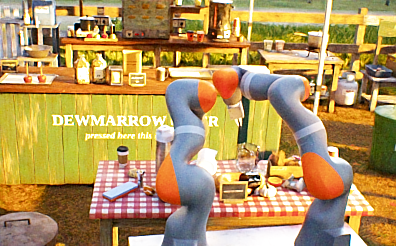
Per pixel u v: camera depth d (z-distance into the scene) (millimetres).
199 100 2264
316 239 2287
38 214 2972
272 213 2584
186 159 2151
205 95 2263
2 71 4588
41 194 4430
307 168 2214
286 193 2745
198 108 2306
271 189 2686
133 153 4529
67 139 4425
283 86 2257
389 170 5104
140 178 2715
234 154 4627
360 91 7227
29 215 2940
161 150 2803
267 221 2655
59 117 4351
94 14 7411
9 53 7521
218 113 4478
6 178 4494
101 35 6495
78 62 4285
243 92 2475
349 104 6948
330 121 6499
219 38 6530
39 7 6213
